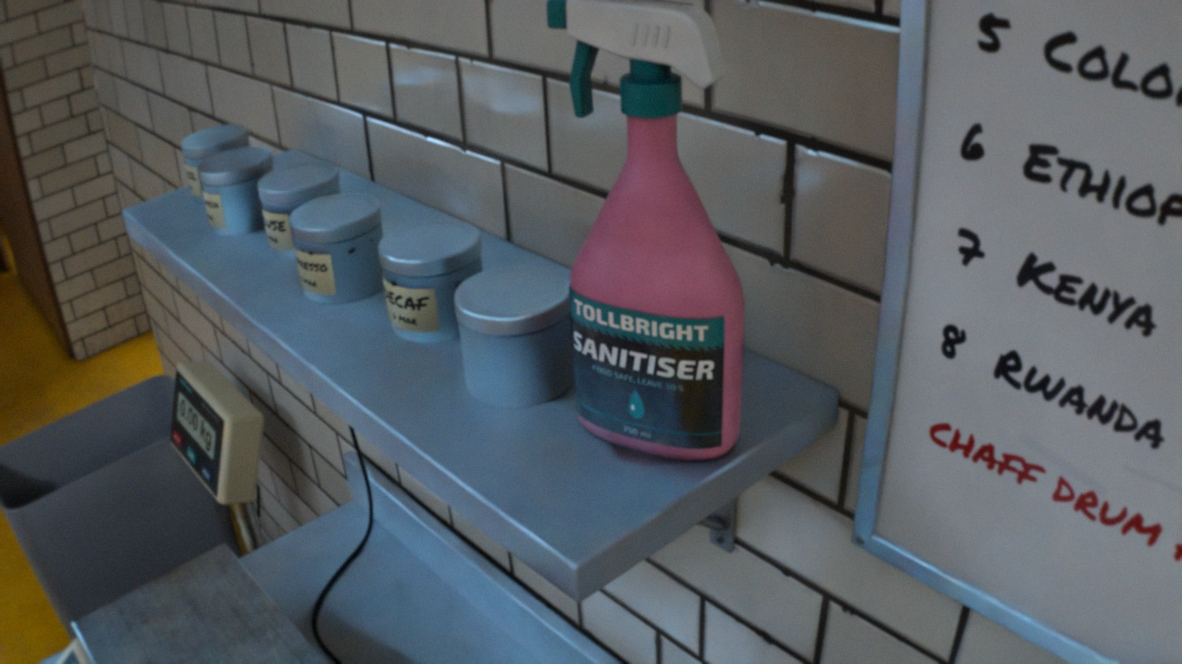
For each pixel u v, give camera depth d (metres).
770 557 0.794
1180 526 0.488
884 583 0.706
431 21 0.858
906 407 0.613
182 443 1.609
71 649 1.028
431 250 0.719
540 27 0.752
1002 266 0.522
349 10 0.958
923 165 0.536
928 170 0.535
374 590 1.246
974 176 0.514
